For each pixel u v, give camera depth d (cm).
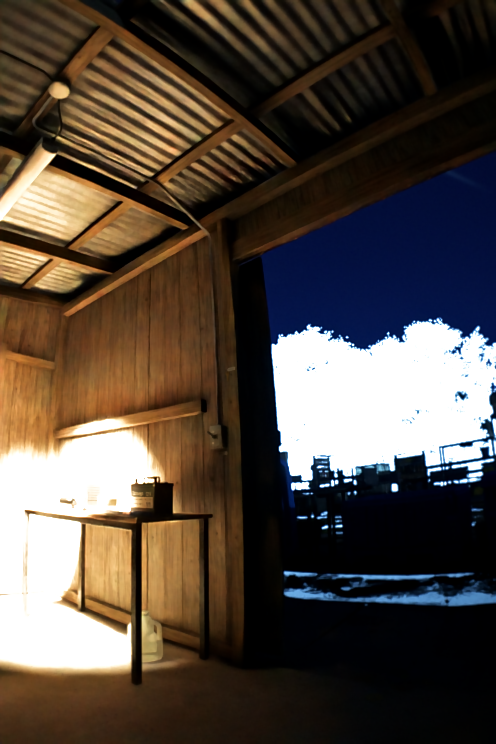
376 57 145.8
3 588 259.8
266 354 207.0
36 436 323.2
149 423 250.7
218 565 185.2
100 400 297.2
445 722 78.4
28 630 192.6
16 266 316.6
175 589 199.9
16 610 227.3
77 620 219.8
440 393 2219.2
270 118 188.2
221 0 122.7
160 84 164.4
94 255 315.1
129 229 284.1
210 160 217.3
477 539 339.1
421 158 151.6
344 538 358.8
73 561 274.3
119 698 122.8
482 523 351.8
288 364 2497.4
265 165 224.9
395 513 321.4
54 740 89.8
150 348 268.5
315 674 135.0
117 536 245.8
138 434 255.8
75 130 187.3
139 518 160.9
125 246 303.6
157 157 214.1
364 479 386.6
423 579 255.8
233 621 161.5
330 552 430.6
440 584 233.0
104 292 327.3
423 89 161.5
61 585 278.5
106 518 174.0
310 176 200.4
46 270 319.4
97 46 136.6
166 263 279.1
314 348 2274.4
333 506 444.7
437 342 2136.9
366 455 3099.3
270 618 162.3
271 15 129.9
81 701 118.2
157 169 224.1
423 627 163.4
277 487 181.8
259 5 125.1
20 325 340.3
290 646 171.1
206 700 121.4
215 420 212.5
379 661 135.9
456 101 141.1
